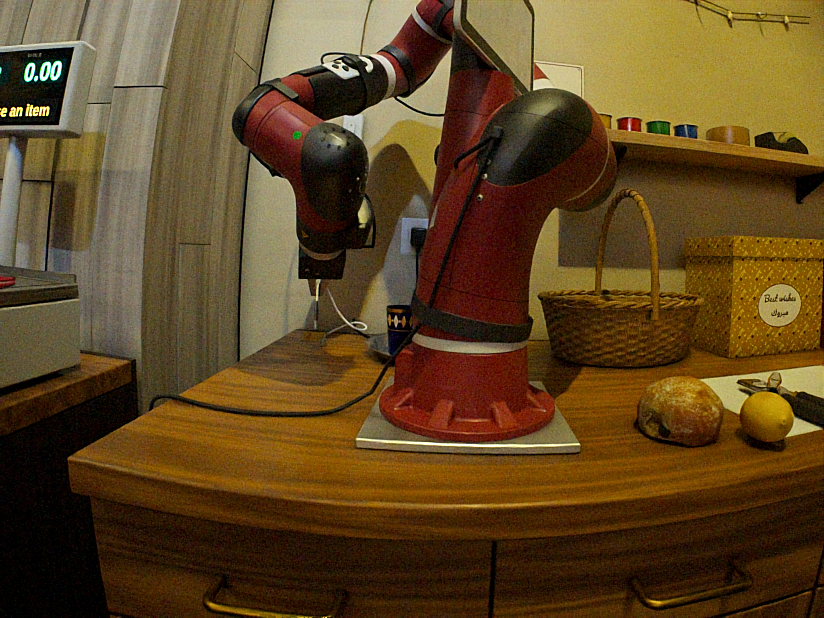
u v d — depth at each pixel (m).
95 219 0.577
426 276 0.471
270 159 0.508
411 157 1.014
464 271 0.446
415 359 0.476
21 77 0.465
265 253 0.960
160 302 0.632
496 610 0.320
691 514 0.325
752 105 1.133
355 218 0.596
